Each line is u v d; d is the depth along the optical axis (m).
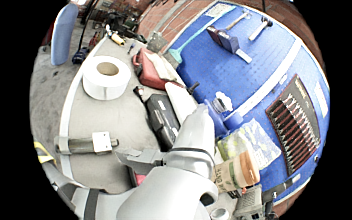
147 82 0.330
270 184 0.182
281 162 0.180
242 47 0.417
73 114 0.089
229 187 0.149
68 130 0.064
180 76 0.762
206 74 0.602
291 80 0.191
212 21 0.501
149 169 0.070
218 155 0.376
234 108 0.466
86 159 0.071
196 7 0.727
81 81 0.134
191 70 0.690
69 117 0.077
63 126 0.056
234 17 0.408
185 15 0.848
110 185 0.074
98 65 0.164
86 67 0.120
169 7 1.207
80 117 0.102
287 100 0.225
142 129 0.216
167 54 0.746
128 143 0.164
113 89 0.174
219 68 0.538
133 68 0.361
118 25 0.375
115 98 0.207
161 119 0.220
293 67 0.165
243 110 0.419
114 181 0.086
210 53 0.582
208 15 0.571
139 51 0.425
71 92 0.098
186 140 0.069
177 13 0.974
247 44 0.389
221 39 0.410
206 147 0.060
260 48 0.328
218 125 0.345
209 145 0.063
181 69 0.760
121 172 0.109
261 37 0.302
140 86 0.268
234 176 0.156
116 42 0.391
